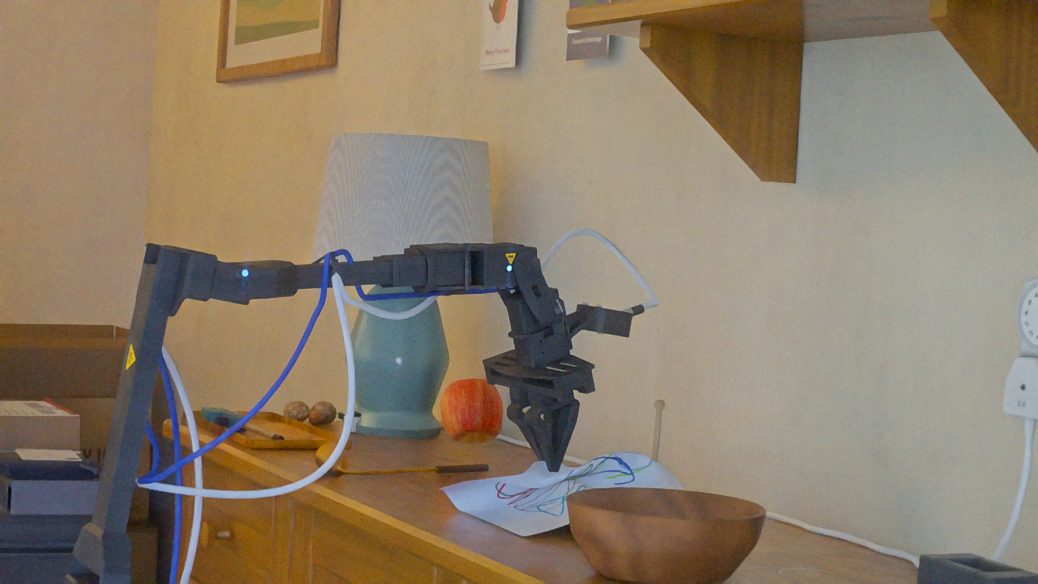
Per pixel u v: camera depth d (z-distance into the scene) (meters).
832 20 1.705
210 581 2.331
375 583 1.845
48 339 3.709
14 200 4.061
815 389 1.891
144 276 1.625
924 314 1.737
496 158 2.577
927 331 1.732
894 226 1.783
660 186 2.181
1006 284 1.634
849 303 1.844
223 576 2.283
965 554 1.457
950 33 1.449
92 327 4.064
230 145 3.655
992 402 1.645
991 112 1.658
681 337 2.128
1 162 4.042
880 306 1.798
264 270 1.617
